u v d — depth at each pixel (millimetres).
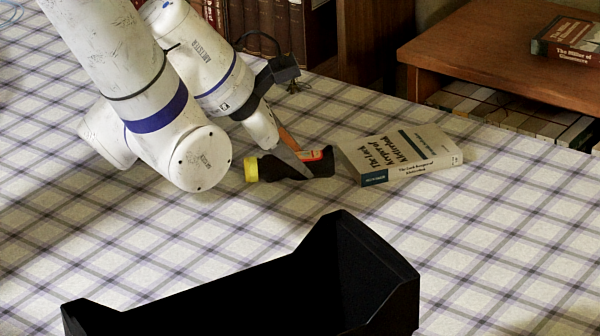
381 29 2636
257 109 1935
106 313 1371
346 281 1496
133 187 2056
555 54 2244
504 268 1807
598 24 2303
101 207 2007
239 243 1898
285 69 1910
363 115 2235
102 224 1962
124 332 1394
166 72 1642
